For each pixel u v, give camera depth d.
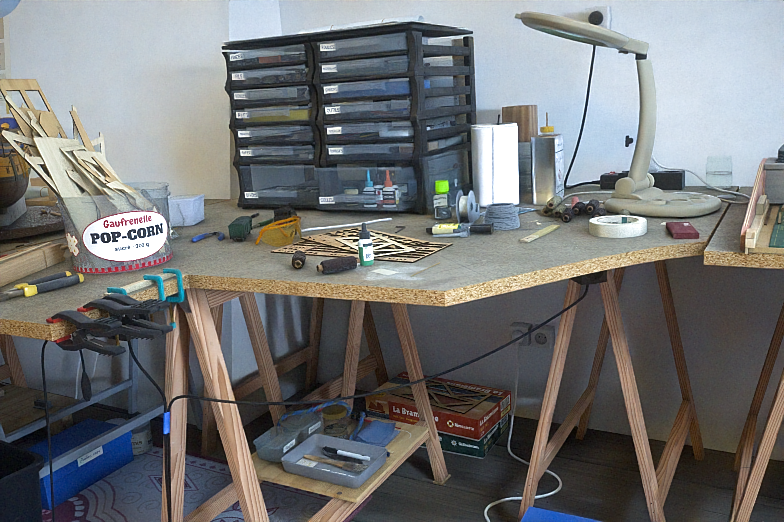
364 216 1.835
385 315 2.601
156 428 2.514
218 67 2.348
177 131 2.457
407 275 1.217
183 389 1.471
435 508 1.928
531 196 1.985
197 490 2.079
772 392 2.025
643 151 1.666
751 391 2.051
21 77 2.838
